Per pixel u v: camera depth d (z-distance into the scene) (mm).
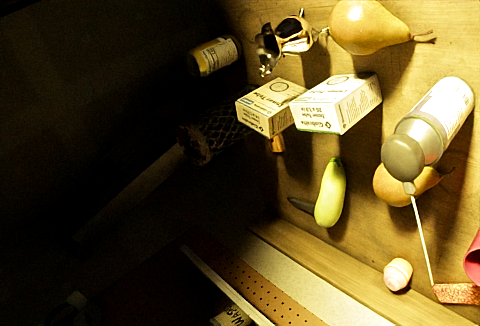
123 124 1654
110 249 1106
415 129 281
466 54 304
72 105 1463
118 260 1042
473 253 364
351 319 634
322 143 620
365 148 532
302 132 652
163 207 1230
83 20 1364
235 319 624
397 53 383
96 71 1485
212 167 1370
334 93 417
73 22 1339
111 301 859
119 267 1010
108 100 1567
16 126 1323
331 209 627
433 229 488
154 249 1038
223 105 648
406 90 403
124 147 1442
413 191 284
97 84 1508
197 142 643
